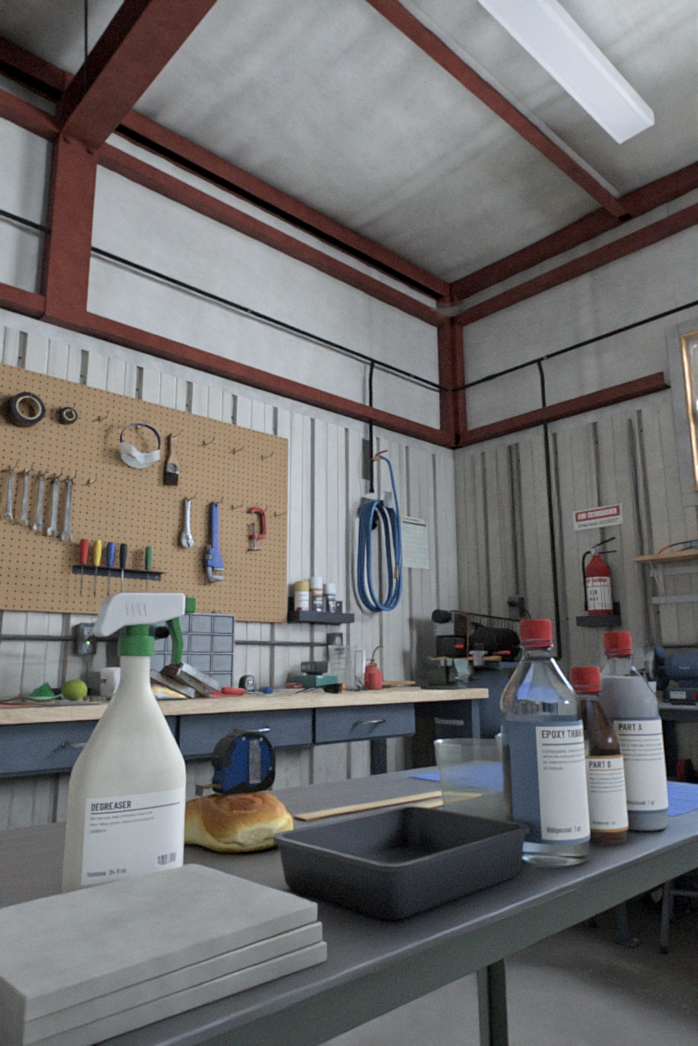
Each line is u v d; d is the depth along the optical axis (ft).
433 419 13.650
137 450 9.151
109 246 9.439
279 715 7.692
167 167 10.282
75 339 8.886
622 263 11.710
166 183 9.931
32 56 8.852
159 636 7.624
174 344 9.630
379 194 11.486
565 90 9.478
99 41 8.288
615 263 11.804
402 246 12.991
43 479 8.215
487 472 13.171
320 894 1.980
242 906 1.591
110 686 8.015
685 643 10.124
